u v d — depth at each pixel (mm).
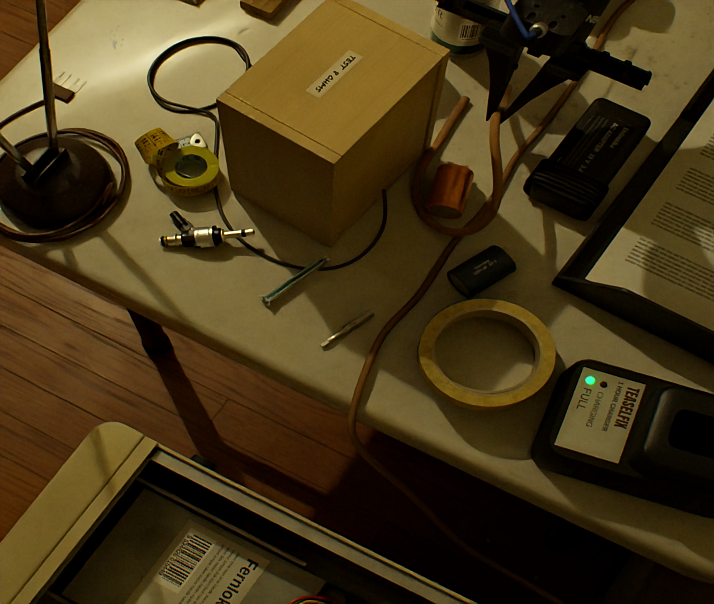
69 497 850
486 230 1049
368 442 1684
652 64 1136
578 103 1114
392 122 937
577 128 1053
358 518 1631
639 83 975
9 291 1793
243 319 1008
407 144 1022
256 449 1678
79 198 1032
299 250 1039
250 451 1676
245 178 1015
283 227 1050
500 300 973
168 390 1720
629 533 922
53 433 1687
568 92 1113
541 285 1024
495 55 982
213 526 895
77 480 856
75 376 1729
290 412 1705
